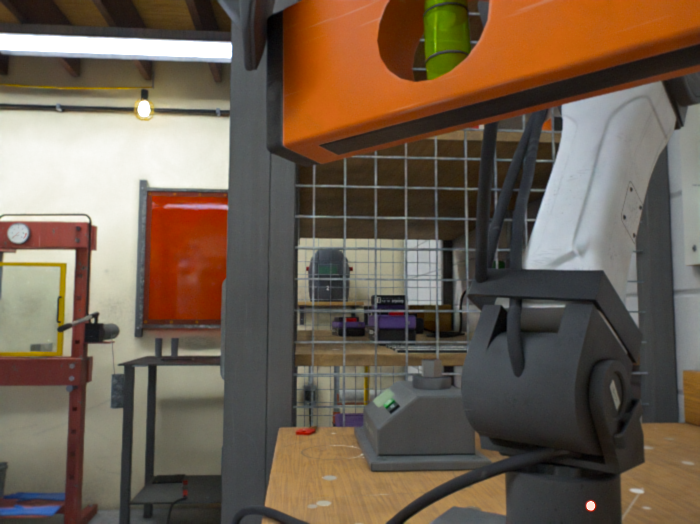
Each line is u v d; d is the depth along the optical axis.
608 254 0.353
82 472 3.038
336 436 0.818
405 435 0.665
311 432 0.827
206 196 3.487
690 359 0.949
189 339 3.461
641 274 1.013
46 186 3.469
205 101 3.583
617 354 0.333
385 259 3.589
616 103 0.404
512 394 0.317
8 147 3.471
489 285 0.357
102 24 3.409
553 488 0.320
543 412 0.305
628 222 0.380
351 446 0.755
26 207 3.451
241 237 0.943
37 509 2.884
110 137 3.521
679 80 0.411
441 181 1.353
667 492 0.566
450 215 1.820
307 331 2.201
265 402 0.925
